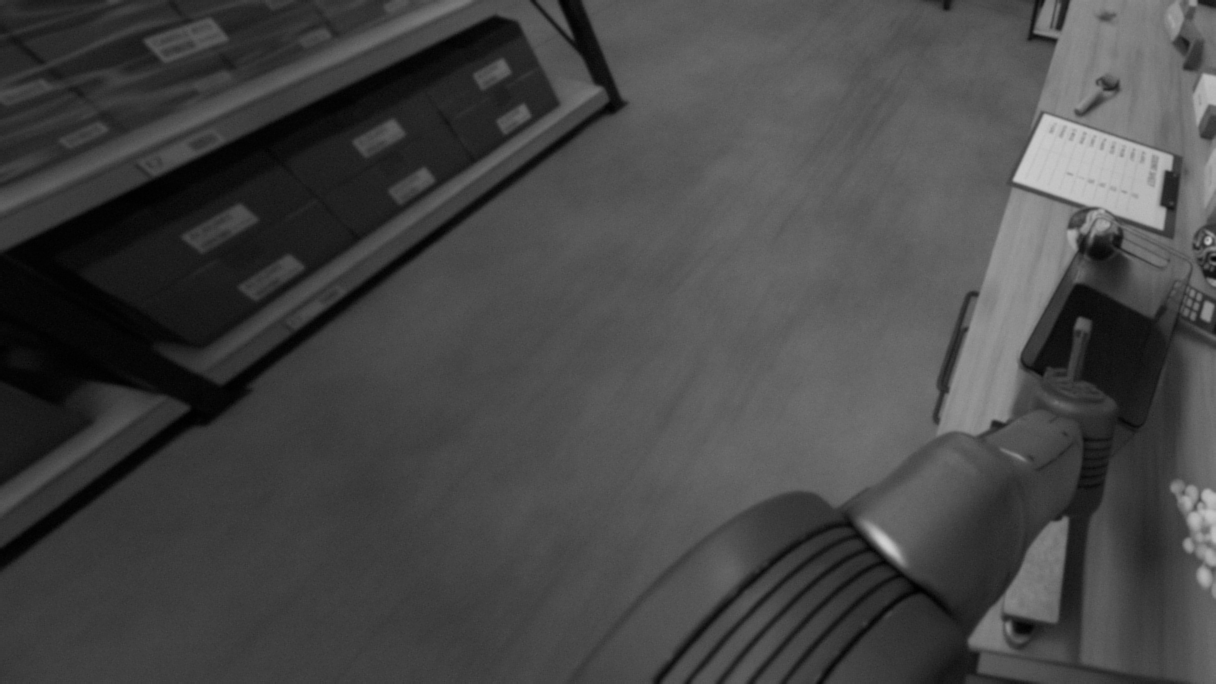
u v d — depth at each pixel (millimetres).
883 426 1417
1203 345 842
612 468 1225
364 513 1084
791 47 2456
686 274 1587
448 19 1367
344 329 1297
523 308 1421
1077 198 1002
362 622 984
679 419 1323
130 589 950
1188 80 1416
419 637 987
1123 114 1238
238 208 1117
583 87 1862
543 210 1627
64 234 946
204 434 1112
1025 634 521
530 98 1675
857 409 1432
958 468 210
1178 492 659
